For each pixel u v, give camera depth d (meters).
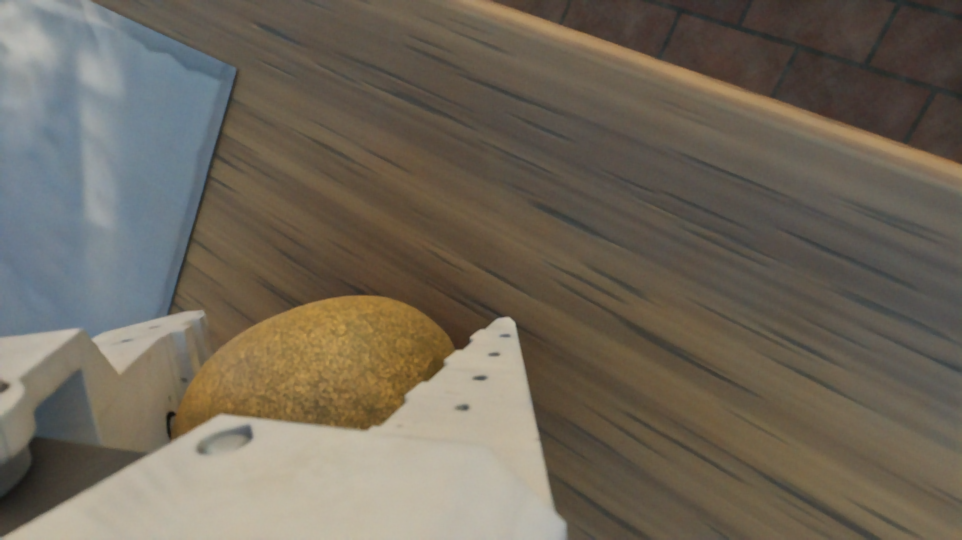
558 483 0.118
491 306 0.123
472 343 0.097
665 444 0.109
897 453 0.093
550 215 0.116
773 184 0.099
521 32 0.117
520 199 0.119
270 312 0.149
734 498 0.104
